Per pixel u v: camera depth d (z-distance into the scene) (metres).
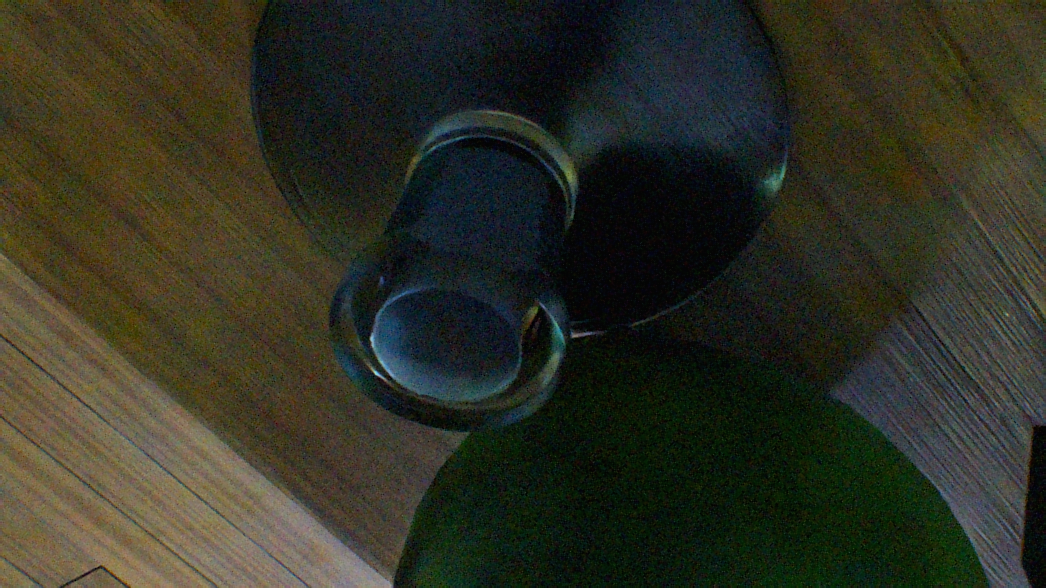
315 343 0.207
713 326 0.194
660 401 0.165
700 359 0.175
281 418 0.218
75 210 0.198
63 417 1.354
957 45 0.164
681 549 0.151
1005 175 0.174
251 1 0.173
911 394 0.197
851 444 0.167
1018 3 0.160
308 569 1.443
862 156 0.175
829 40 0.166
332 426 0.217
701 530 0.152
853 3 0.163
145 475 1.389
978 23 0.162
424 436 0.216
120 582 1.500
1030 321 0.187
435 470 0.220
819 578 0.152
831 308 0.190
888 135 0.172
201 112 0.185
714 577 0.150
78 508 1.435
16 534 1.477
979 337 0.189
